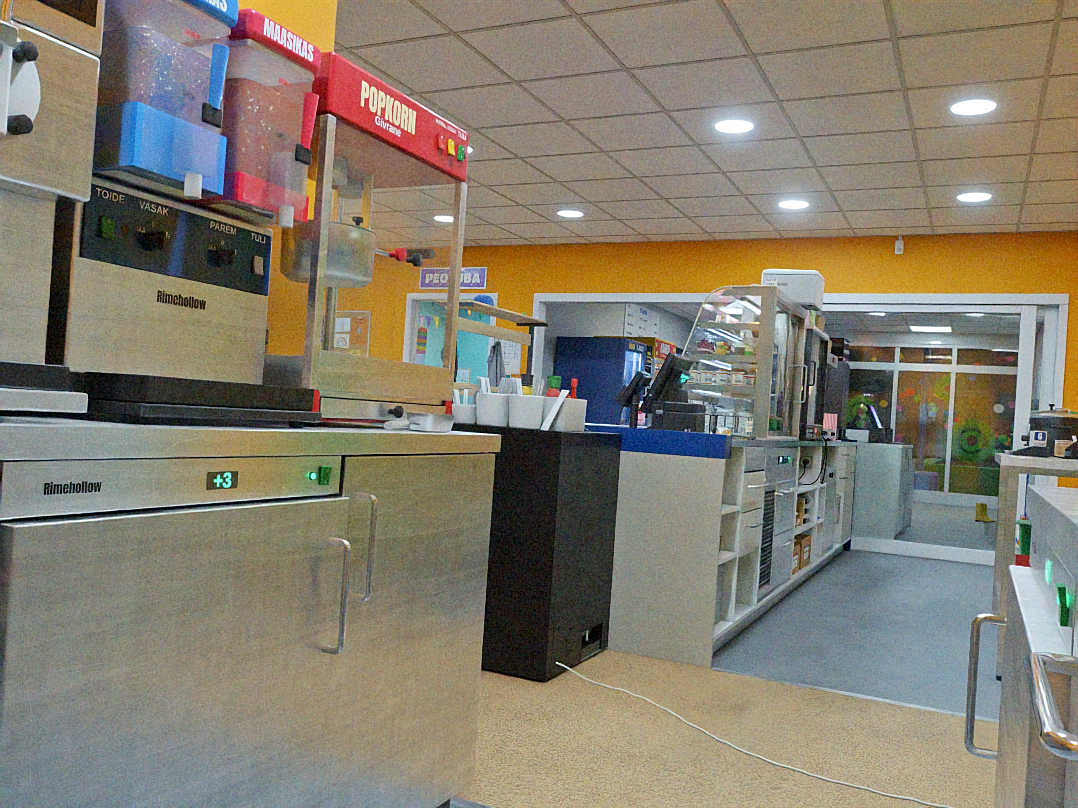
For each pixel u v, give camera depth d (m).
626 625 3.700
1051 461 3.571
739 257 7.978
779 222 7.241
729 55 4.060
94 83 1.224
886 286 7.436
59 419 1.249
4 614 1.005
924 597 5.469
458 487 1.911
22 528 1.012
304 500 1.448
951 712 3.169
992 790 2.480
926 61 3.983
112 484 1.143
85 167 1.219
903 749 2.761
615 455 3.682
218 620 1.285
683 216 7.255
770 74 4.245
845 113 4.693
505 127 5.296
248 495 1.359
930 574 6.430
